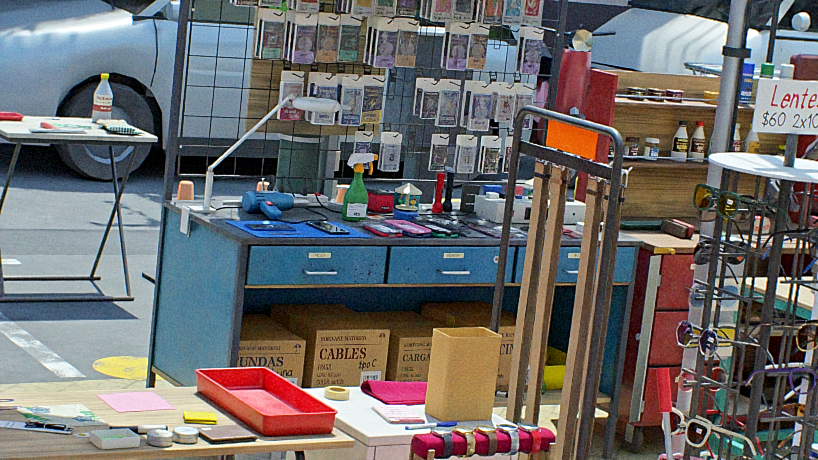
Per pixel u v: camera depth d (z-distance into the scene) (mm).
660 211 7430
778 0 7924
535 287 4865
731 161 3732
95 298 8407
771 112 3700
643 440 7168
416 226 6424
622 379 6968
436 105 6812
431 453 3714
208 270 6223
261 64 6680
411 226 6434
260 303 6706
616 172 4466
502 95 6937
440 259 6345
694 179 7479
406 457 4411
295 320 6488
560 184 4737
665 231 7070
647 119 7312
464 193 6906
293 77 6578
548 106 7169
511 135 7109
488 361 4551
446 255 6353
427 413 4577
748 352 7786
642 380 6848
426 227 6414
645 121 7310
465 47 6849
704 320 3727
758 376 3809
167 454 4033
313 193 6913
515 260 6507
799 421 3888
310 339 6394
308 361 6404
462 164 6970
